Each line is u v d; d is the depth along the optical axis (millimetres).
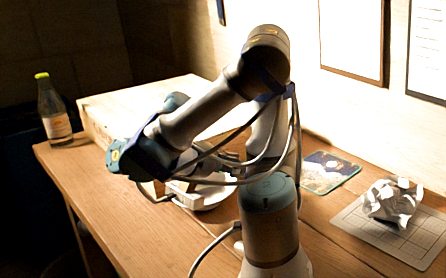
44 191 1703
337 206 899
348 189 965
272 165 688
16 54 1835
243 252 694
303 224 839
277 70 551
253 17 1267
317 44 1098
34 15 1852
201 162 760
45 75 1065
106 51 2114
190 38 1650
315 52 1112
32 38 1866
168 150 558
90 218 841
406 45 898
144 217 848
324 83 1122
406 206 875
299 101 1223
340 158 1096
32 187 1666
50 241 1763
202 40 1585
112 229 811
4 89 1831
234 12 1332
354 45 986
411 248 775
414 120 941
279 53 550
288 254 629
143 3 1877
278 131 689
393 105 972
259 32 614
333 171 1032
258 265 618
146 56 2029
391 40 923
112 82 2171
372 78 975
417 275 715
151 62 2006
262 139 685
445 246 787
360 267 730
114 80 2177
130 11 2013
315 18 1075
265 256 610
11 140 1577
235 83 549
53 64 1951
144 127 569
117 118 1053
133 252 752
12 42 1815
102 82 2134
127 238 787
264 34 600
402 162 1003
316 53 1111
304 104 1210
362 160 1095
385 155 1037
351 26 976
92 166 1034
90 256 1244
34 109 1934
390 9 901
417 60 872
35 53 1888
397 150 1003
